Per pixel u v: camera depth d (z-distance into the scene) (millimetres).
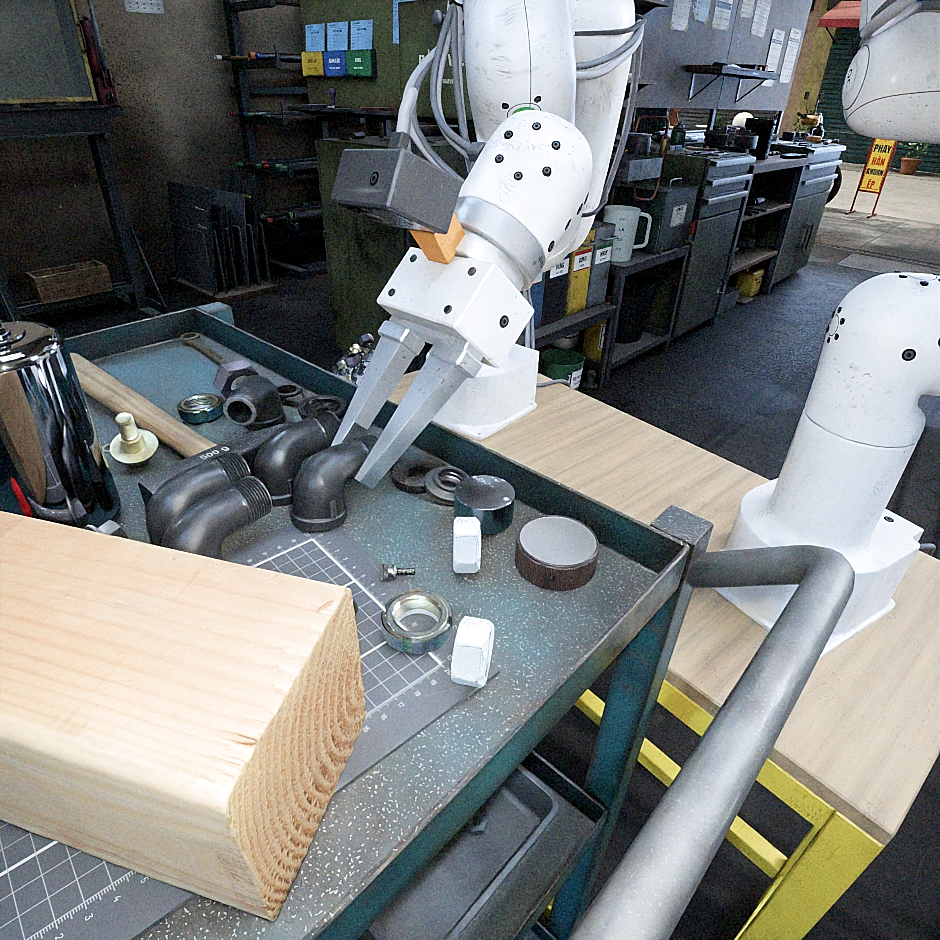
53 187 3054
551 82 407
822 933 890
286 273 3884
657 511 634
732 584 348
